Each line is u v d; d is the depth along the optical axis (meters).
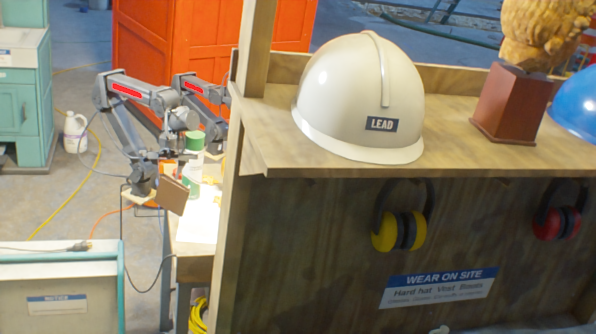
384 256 1.282
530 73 0.881
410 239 1.135
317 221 1.163
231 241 1.033
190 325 2.035
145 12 3.653
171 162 3.085
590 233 1.490
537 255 1.465
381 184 1.162
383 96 0.737
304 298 1.277
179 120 1.475
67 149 3.503
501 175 0.812
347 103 0.744
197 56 3.507
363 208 1.182
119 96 1.634
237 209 0.998
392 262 1.301
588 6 0.753
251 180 0.974
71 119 3.443
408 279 1.351
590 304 1.612
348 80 0.747
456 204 1.262
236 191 0.977
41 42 2.990
